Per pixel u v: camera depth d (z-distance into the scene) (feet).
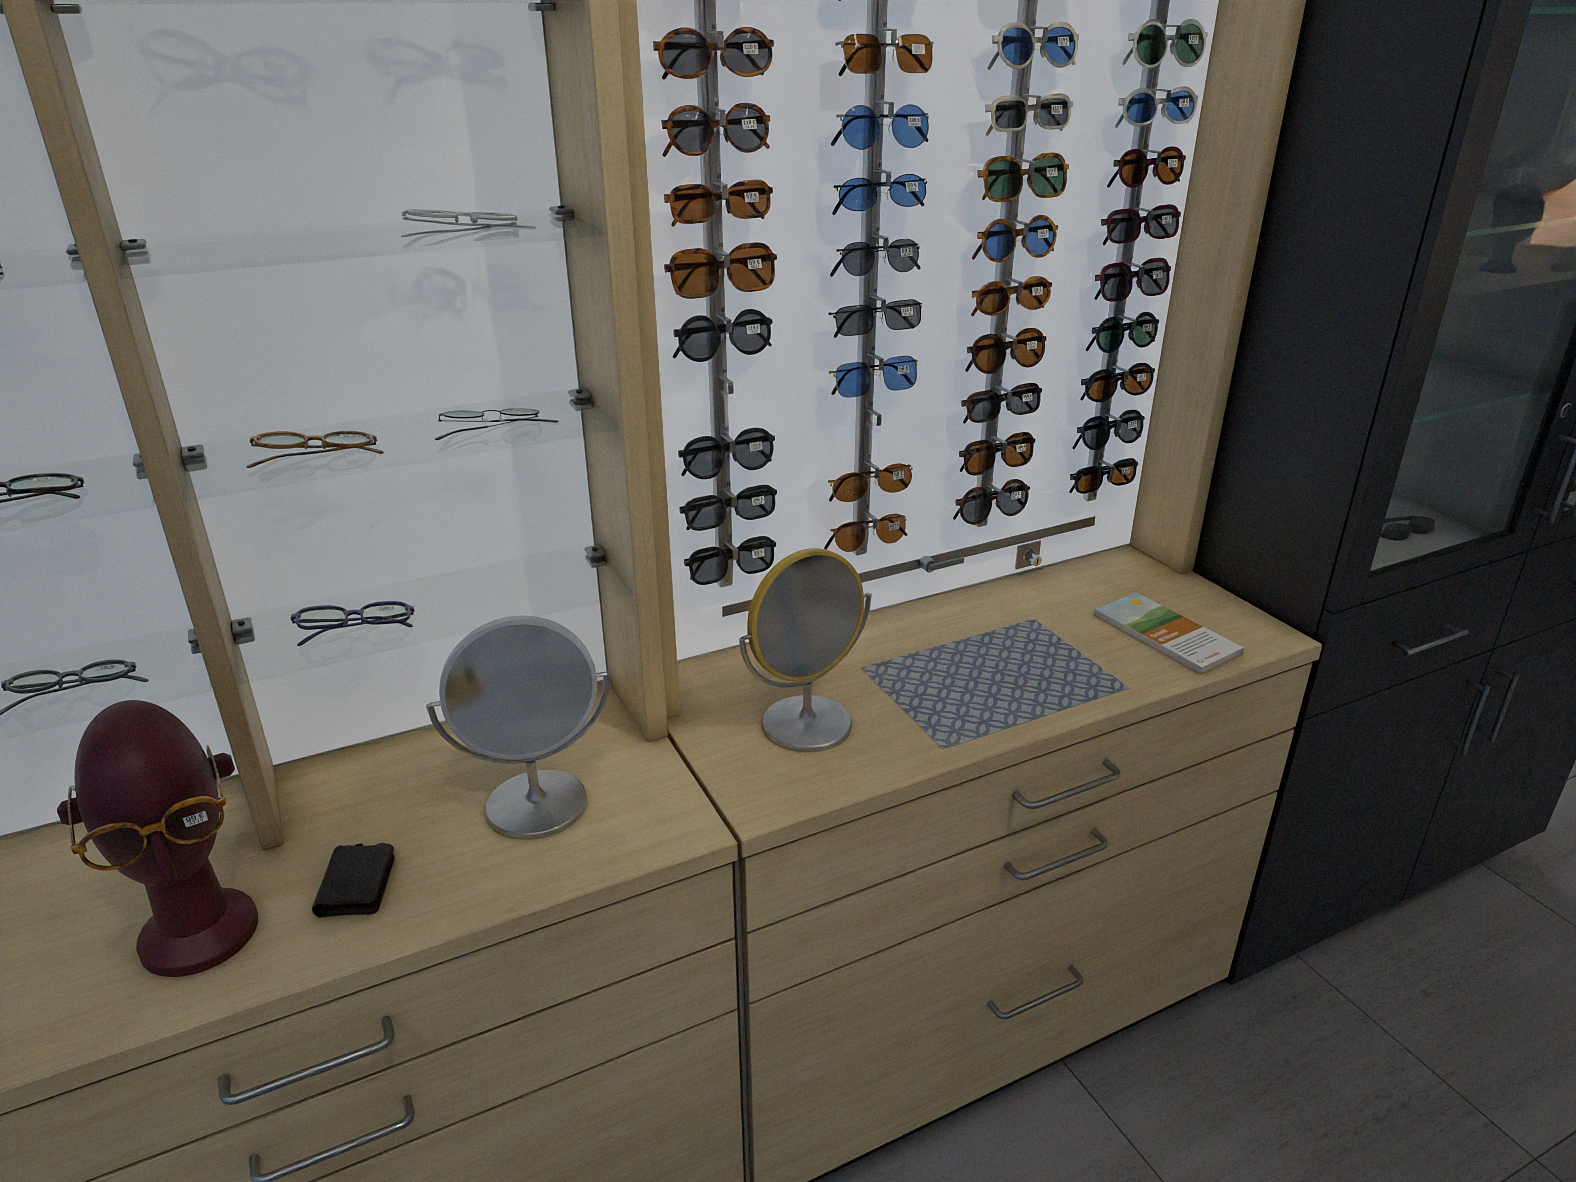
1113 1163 5.994
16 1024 3.479
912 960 5.111
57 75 2.927
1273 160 5.167
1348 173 4.876
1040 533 6.038
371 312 4.038
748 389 4.895
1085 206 5.305
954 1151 6.057
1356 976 7.139
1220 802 5.757
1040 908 5.413
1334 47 4.807
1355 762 6.233
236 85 3.554
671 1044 4.588
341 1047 3.799
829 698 5.097
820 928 4.705
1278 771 5.891
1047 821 5.135
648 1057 4.557
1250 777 5.786
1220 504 5.972
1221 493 5.949
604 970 4.221
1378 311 4.889
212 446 3.987
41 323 3.591
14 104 3.321
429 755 4.715
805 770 4.621
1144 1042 6.689
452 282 4.122
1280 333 5.383
